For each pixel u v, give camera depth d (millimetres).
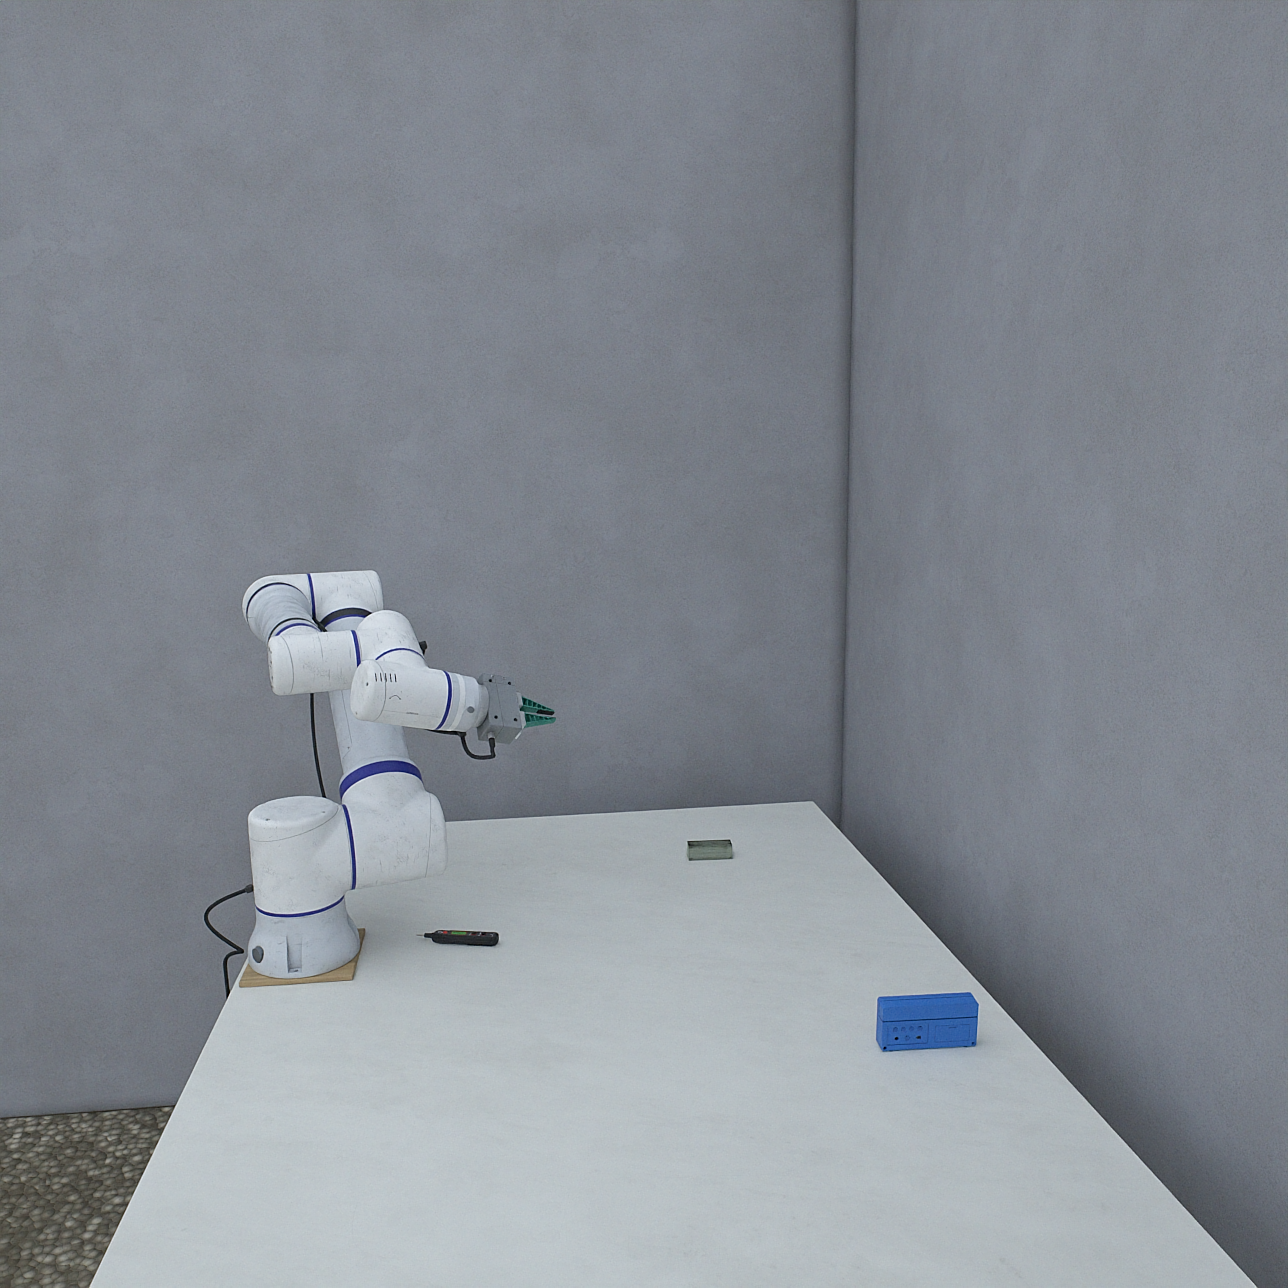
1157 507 1574
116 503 2659
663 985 1872
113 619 2707
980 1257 1218
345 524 2754
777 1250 1237
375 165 2612
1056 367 1839
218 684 2776
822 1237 1257
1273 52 1289
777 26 2697
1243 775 1409
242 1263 1218
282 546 2740
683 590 2921
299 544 2746
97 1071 2909
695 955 1984
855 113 2753
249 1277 1196
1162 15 1499
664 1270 1208
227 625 2754
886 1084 1566
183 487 2677
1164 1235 1244
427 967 1945
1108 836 1735
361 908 2201
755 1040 1692
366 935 2076
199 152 2546
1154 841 1611
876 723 2789
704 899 2233
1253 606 1379
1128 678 1665
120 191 2534
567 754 2953
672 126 2702
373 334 2682
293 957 1891
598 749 2964
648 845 2545
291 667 1737
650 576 2900
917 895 2552
